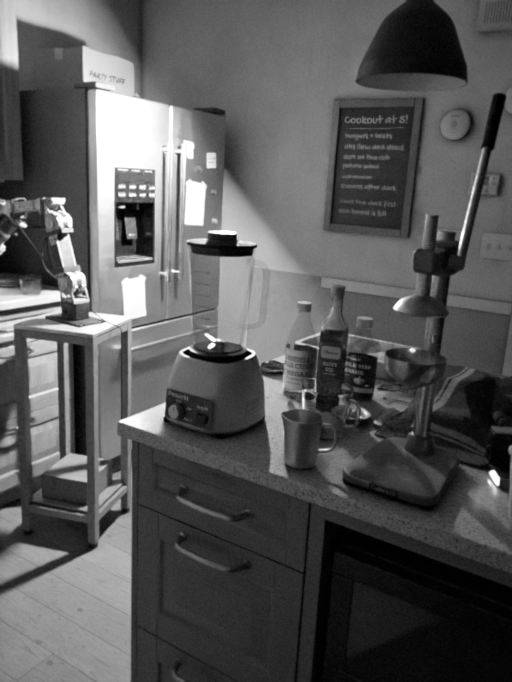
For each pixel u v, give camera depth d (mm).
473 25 2676
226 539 1222
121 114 2613
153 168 2834
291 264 3365
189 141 3014
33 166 2760
